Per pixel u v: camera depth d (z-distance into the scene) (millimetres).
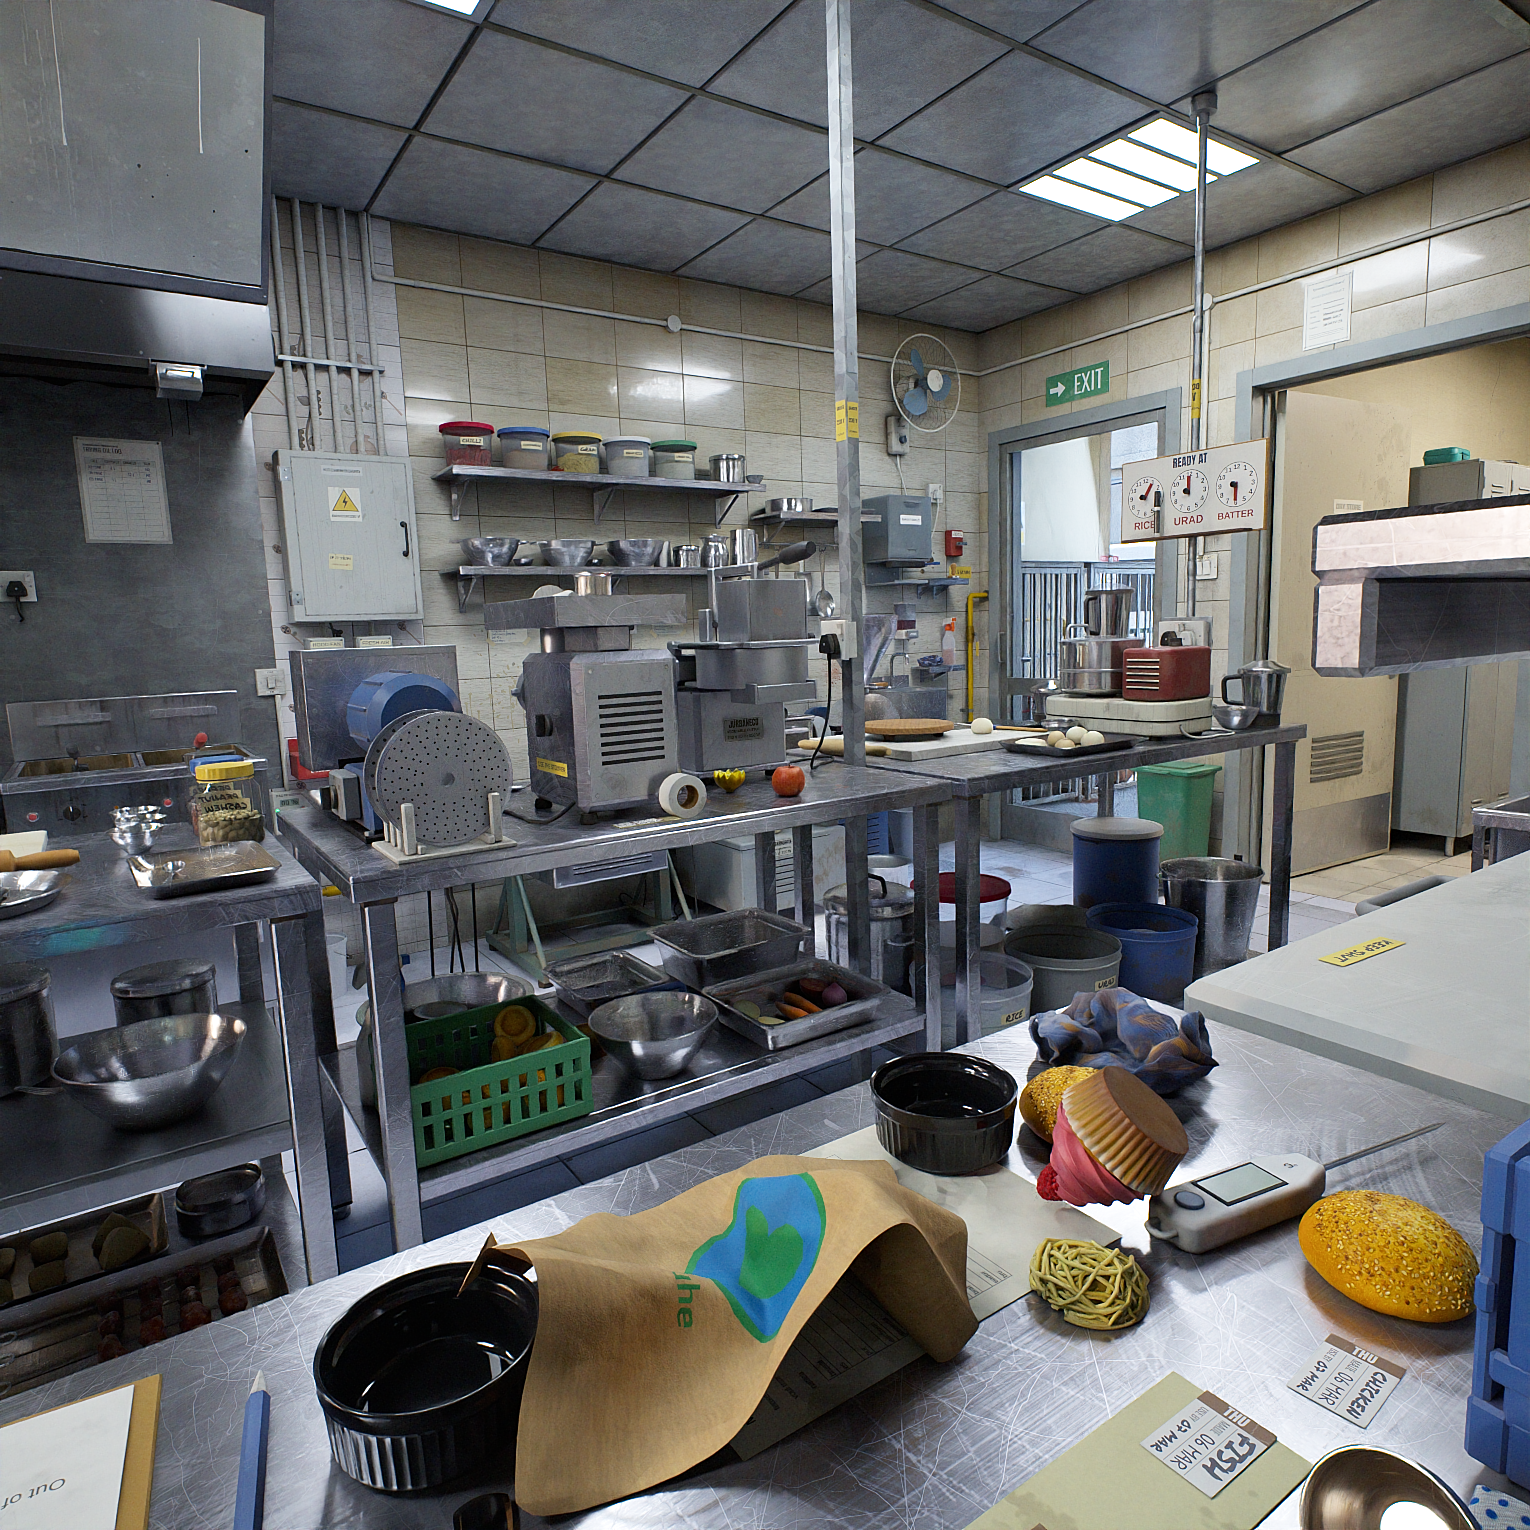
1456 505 165
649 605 1693
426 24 2339
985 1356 435
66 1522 362
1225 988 849
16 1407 425
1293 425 3989
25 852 1513
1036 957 2409
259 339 2658
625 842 1597
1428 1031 750
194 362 2579
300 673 1706
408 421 3519
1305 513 4090
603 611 1646
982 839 5285
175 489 3139
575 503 3900
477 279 3607
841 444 2185
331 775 1664
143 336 2512
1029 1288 477
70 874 1434
